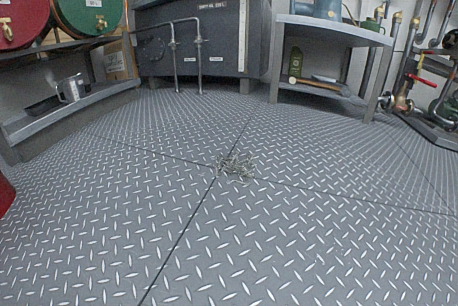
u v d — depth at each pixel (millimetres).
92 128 574
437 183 285
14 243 152
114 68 1032
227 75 851
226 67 826
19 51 295
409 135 576
